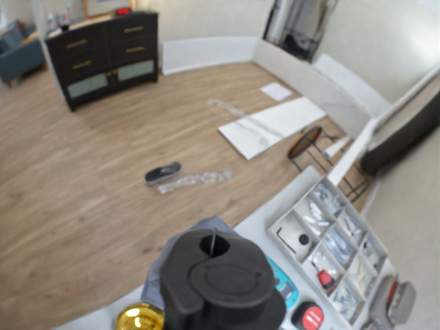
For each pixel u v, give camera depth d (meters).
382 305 0.283
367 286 0.343
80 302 0.723
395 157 1.517
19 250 0.754
